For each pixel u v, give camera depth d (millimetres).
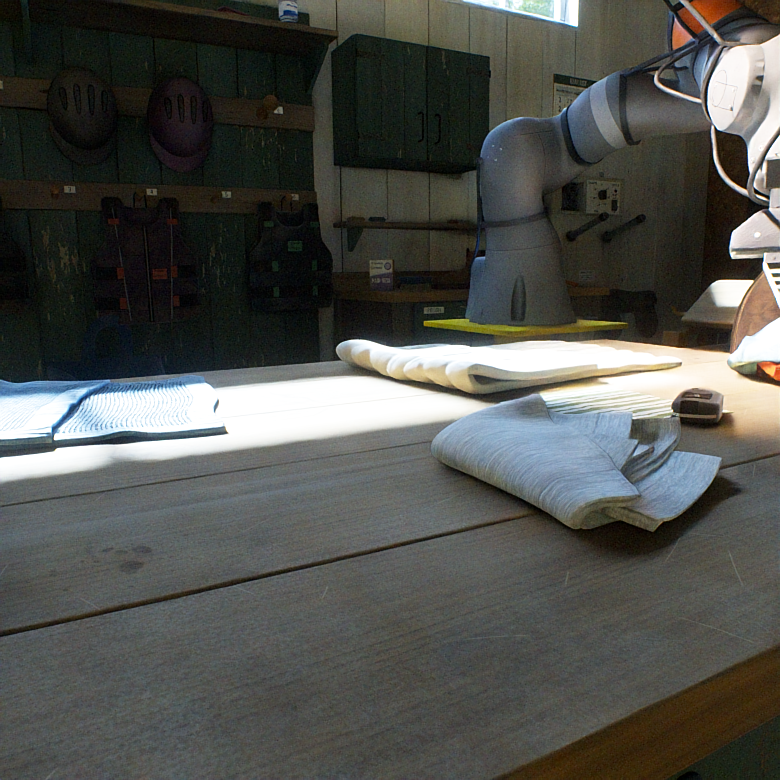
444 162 2456
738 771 278
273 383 747
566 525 321
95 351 2176
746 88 734
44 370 2127
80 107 1859
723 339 1365
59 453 463
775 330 737
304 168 2413
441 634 225
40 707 187
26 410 564
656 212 3335
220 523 329
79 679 201
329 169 2478
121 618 238
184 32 2068
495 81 2759
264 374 815
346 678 201
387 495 367
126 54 2073
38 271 2056
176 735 176
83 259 2113
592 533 310
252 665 208
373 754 169
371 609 243
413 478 397
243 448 471
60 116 1868
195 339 2326
